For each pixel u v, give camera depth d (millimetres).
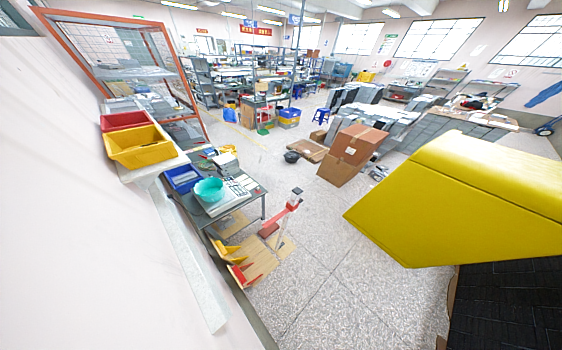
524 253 773
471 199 843
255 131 3621
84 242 243
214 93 4369
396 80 6459
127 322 219
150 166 594
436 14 4905
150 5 5521
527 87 4468
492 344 891
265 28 8374
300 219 1792
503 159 827
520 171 738
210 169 1360
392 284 1327
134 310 242
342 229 1717
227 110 3676
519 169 753
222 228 1439
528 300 924
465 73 5114
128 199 491
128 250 325
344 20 6625
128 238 353
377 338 1068
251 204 1927
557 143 3778
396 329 1109
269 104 5444
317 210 1906
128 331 211
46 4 3516
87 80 1376
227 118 3875
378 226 1455
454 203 911
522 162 814
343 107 2932
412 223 1174
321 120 4026
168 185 1510
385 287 1307
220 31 7256
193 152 1601
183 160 636
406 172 1048
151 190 763
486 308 1044
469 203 857
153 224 536
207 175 1330
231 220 1453
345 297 1239
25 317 138
